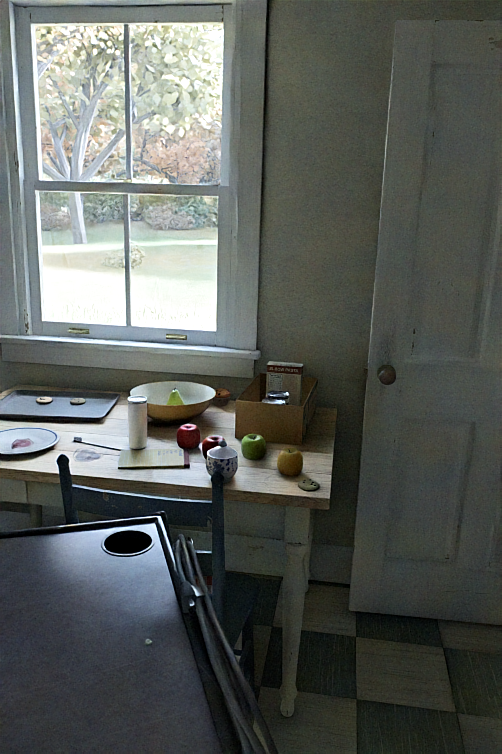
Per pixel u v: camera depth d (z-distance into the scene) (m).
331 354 2.392
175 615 0.675
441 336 2.112
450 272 2.056
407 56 1.906
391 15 2.078
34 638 0.632
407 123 1.952
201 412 2.157
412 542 2.312
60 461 1.347
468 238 2.024
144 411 1.909
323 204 2.260
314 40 2.131
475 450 2.192
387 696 2.000
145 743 0.513
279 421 2.007
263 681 2.046
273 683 2.039
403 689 2.032
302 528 1.722
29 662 0.599
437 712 1.942
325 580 2.612
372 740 1.831
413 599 2.364
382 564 2.341
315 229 2.285
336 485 2.522
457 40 1.880
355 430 2.453
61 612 0.673
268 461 1.875
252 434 1.905
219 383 2.487
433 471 2.234
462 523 2.266
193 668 0.598
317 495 1.661
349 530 2.563
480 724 1.902
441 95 1.930
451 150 1.964
